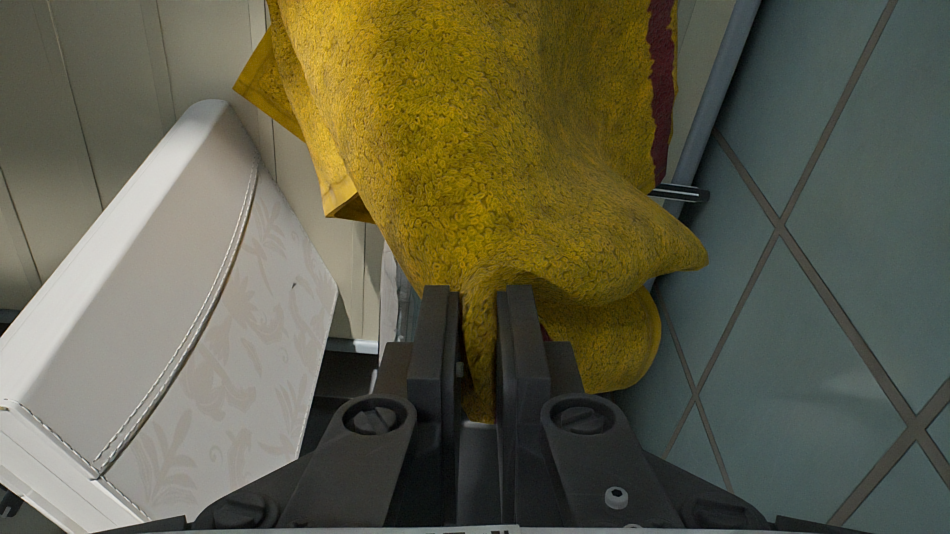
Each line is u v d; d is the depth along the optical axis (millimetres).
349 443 88
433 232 143
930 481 174
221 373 237
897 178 197
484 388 127
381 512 75
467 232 141
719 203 315
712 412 301
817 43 246
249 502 82
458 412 125
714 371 303
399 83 154
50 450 168
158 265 218
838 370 216
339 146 175
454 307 125
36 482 177
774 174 267
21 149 309
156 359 206
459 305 136
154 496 191
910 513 180
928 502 174
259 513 82
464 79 154
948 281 175
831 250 225
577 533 63
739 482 271
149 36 276
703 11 271
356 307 369
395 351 123
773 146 270
